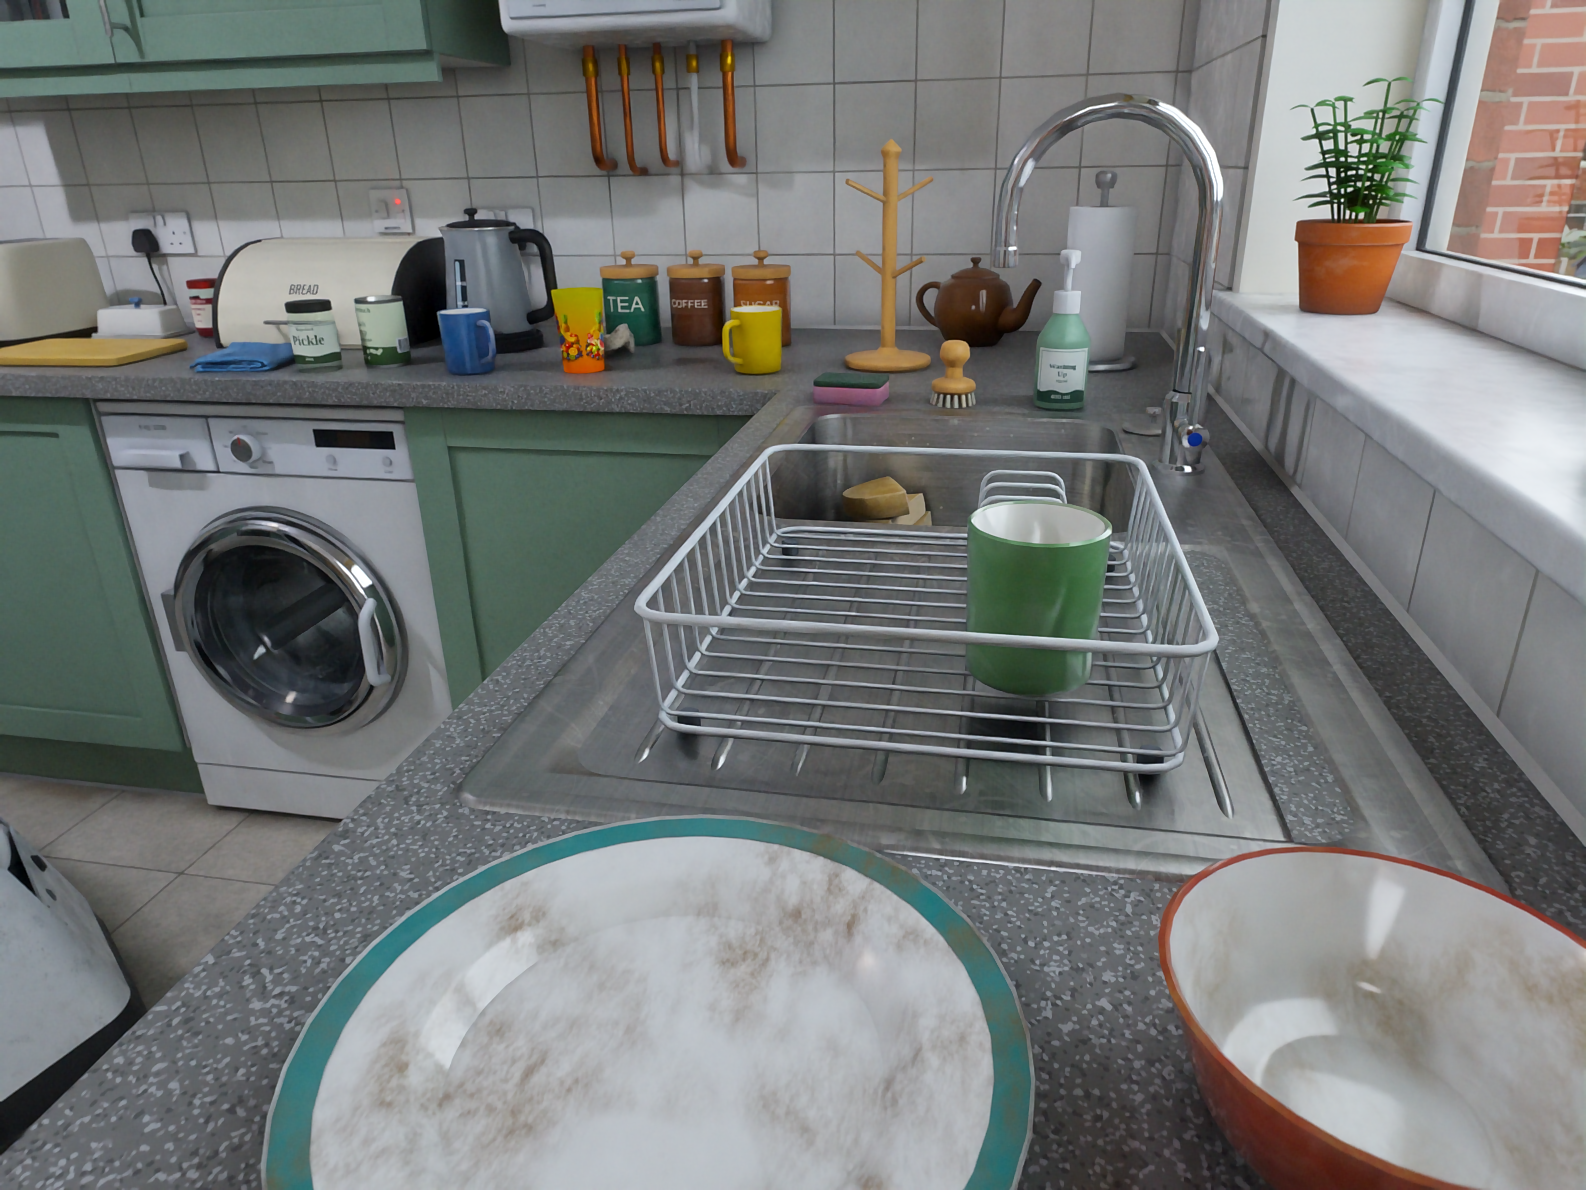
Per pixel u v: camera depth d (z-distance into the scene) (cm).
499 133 204.2
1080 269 156.4
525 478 168.8
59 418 181.2
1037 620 57.9
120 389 172.4
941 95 186.5
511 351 185.3
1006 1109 33.5
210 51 177.7
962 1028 36.9
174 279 230.1
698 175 199.9
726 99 185.7
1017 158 99.1
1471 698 61.6
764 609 73.5
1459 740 57.8
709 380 158.4
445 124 205.6
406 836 51.3
